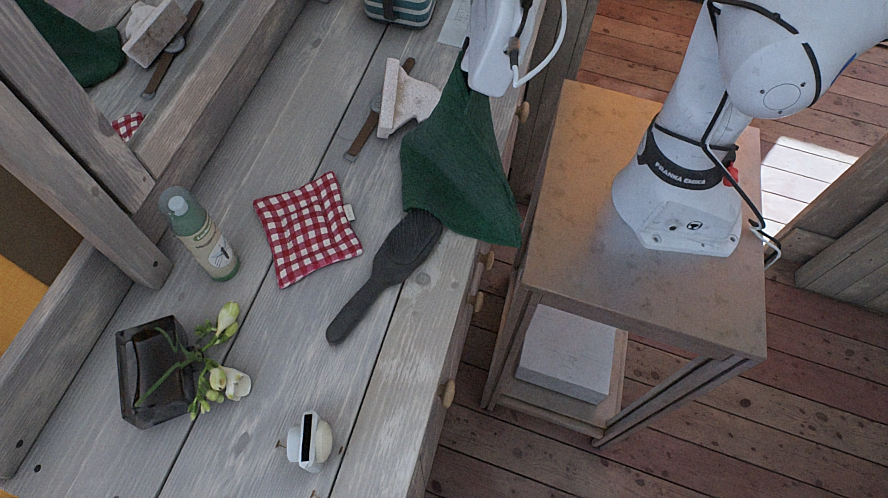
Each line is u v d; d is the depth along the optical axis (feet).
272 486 1.831
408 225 2.220
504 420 4.720
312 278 2.209
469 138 1.964
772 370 4.992
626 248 2.562
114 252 1.875
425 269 2.240
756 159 2.844
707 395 4.865
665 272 2.504
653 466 4.561
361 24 2.956
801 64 1.470
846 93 6.751
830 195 4.619
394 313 2.143
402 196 2.313
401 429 1.927
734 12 1.644
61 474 1.831
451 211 2.357
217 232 1.997
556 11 3.765
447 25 2.967
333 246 2.251
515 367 4.443
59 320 1.844
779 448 4.656
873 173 4.283
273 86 2.717
